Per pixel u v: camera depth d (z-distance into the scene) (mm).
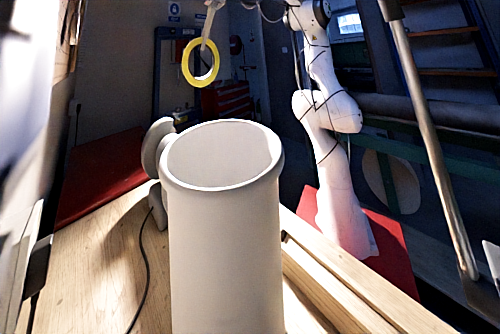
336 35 15266
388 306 342
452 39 2289
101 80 1657
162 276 420
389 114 1134
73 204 646
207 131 507
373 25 2221
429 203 1594
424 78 2445
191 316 250
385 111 1145
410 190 1069
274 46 3390
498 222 1386
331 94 612
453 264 975
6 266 67
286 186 1933
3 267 64
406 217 1486
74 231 554
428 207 1557
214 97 1978
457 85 2222
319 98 641
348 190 556
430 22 2454
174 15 2327
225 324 238
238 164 483
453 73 2008
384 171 1150
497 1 1833
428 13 2478
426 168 2022
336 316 321
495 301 199
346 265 411
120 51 1814
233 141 503
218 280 246
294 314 342
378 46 2161
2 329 205
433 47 2410
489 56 2019
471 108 901
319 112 622
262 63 3490
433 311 965
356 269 402
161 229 526
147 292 393
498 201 1557
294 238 436
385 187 1139
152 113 1715
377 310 310
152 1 2162
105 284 414
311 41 726
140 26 2003
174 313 276
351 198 552
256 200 275
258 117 3557
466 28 1969
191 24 2487
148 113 1874
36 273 241
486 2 1884
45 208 675
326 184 583
